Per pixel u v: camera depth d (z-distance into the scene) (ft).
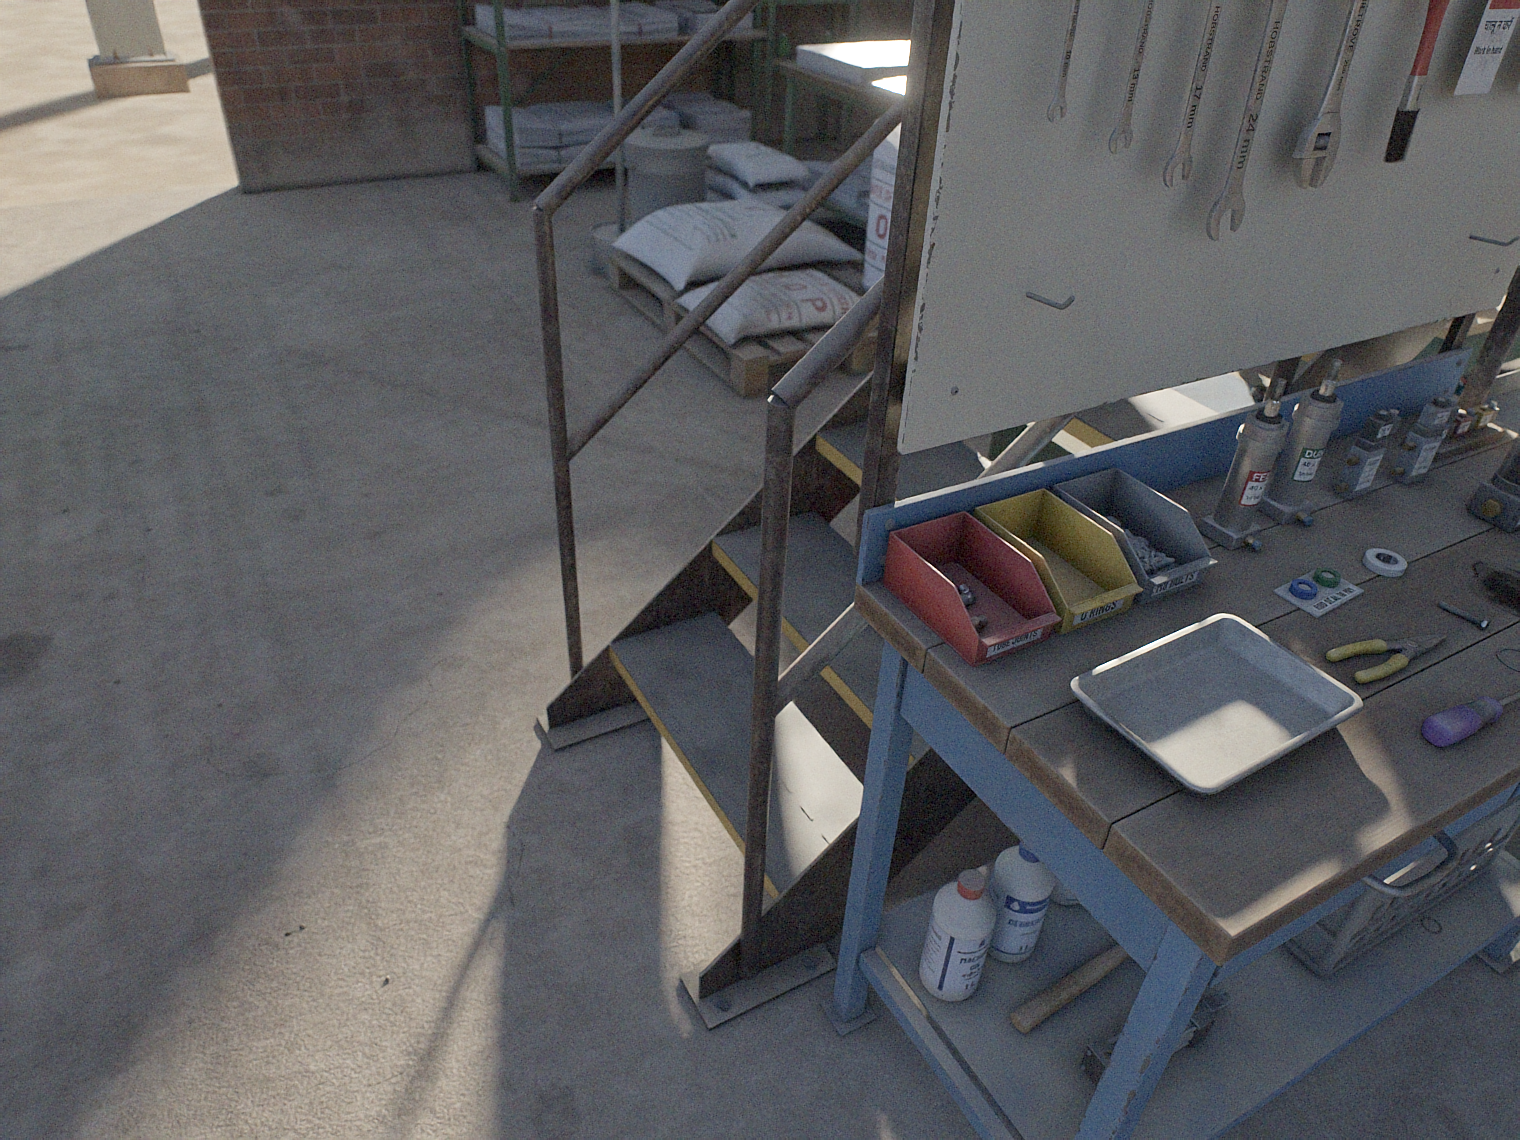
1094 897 3.441
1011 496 4.196
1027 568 3.797
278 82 16.983
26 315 12.960
